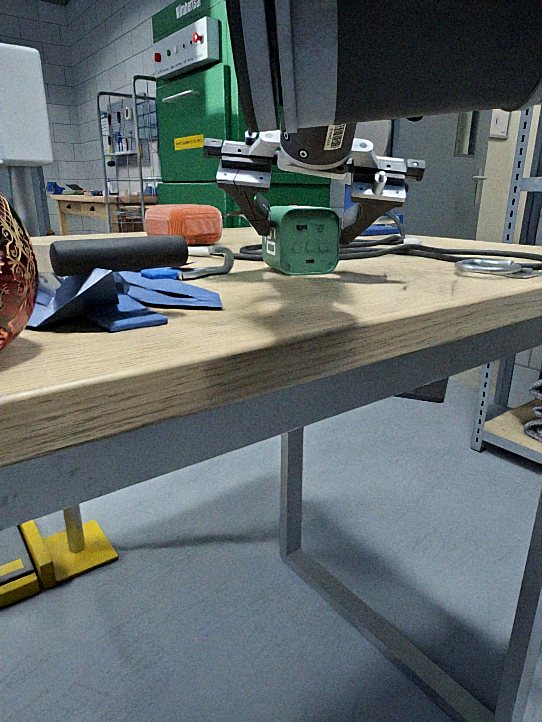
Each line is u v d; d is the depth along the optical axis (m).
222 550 1.398
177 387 0.235
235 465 1.830
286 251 0.455
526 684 0.839
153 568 1.330
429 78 0.115
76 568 1.312
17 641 1.113
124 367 0.223
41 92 0.936
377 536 1.458
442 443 1.998
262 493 1.662
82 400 0.209
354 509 1.581
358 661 1.071
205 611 1.195
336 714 0.962
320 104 0.121
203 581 1.287
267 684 1.020
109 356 0.237
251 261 0.556
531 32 0.107
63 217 5.387
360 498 1.638
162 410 0.233
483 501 1.626
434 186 3.101
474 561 1.362
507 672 0.830
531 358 2.204
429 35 0.107
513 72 0.115
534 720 0.953
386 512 1.567
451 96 0.121
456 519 1.536
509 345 0.489
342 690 1.008
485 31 0.106
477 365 0.462
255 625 1.158
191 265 0.524
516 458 1.889
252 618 1.177
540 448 1.758
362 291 0.394
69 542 1.361
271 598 1.235
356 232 0.451
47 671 1.044
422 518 1.540
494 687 1.016
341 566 1.341
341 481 1.733
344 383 0.358
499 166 3.680
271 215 0.469
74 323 0.295
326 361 0.290
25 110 0.928
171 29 2.721
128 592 1.250
